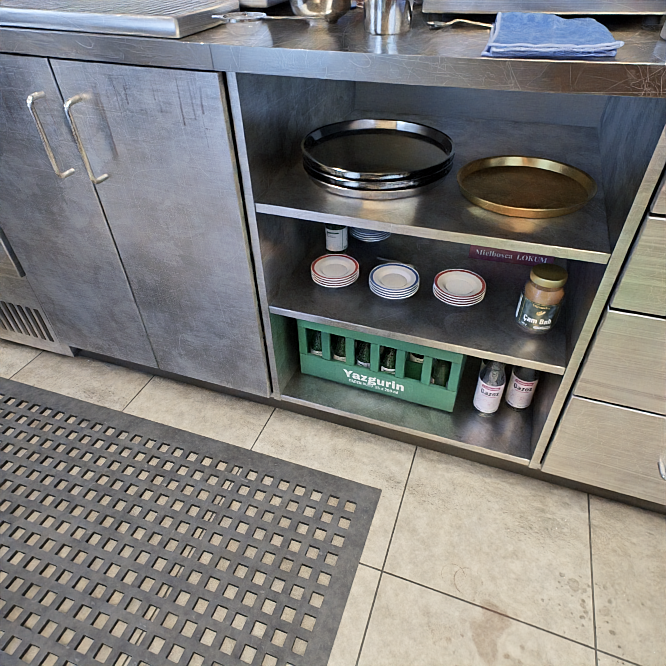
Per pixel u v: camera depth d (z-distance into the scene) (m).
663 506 1.095
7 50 0.858
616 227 0.757
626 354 0.820
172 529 1.095
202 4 0.853
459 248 1.237
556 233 0.803
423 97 1.271
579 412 0.928
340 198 0.922
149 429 1.316
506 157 1.007
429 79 0.657
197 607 0.981
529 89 0.625
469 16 0.859
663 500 0.992
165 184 0.933
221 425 1.328
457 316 1.027
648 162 0.662
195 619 0.956
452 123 1.235
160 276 1.097
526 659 0.904
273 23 0.854
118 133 0.898
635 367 0.829
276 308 1.065
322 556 1.041
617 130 0.927
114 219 1.037
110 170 0.958
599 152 1.061
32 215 1.118
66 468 1.225
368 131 1.091
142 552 1.068
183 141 0.861
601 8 0.744
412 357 1.236
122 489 1.175
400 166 0.939
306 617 0.962
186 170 0.896
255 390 1.238
